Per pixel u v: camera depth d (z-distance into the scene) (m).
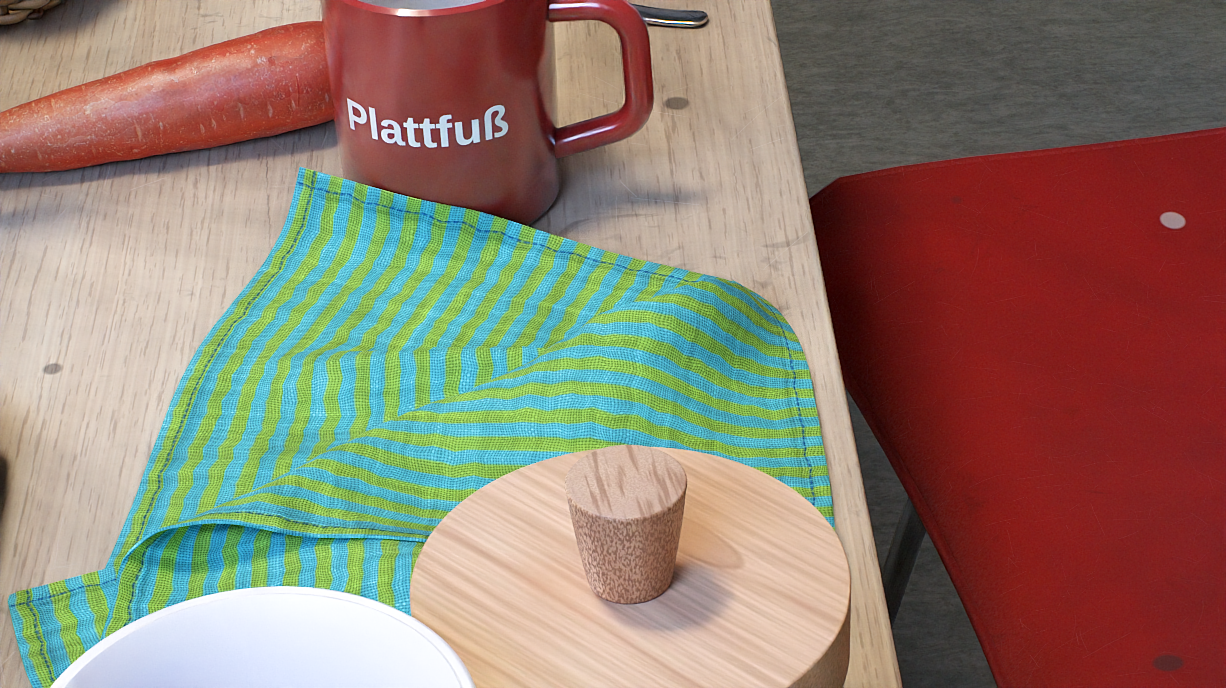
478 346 0.863
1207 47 2.575
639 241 0.945
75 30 1.093
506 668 0.578
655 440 0.827
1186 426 1.338
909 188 1.483
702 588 0.598
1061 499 1.289
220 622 0.579
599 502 0.579
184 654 0.577
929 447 1.339
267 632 0.580
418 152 0.921
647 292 0.916
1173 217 1.476
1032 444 1.327
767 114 1.015
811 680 0.578
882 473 2.045
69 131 0.981
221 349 0.897
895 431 1.362
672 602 0.594
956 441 1.336
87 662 0.564
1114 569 1.236
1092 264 1.445
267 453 0.844
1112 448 1.322
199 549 0.797
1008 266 1.441
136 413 0.871
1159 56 2.564
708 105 1.022
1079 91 2.514
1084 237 1.461
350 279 0.930
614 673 0.576
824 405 0.860
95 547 0.815
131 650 0.570
